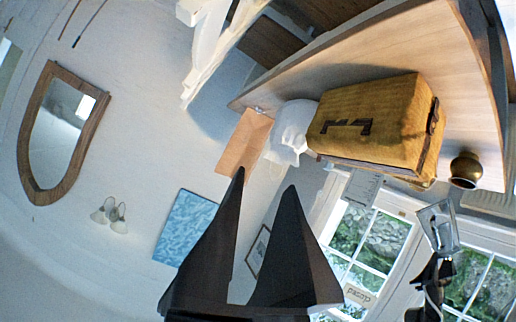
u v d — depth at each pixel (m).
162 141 1.527
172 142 1.558
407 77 0.302
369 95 0.366
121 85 1.363
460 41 0.183
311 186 1.533
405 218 1.118
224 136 1.710
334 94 0.474
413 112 0.278
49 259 1.115
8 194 0.912
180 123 1.570
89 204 1.317
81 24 1.139
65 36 1.090
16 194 0.972
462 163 0.379
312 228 1.359
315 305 0.084
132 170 1.451
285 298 0.102
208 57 0.470
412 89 0.286
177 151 1.577
